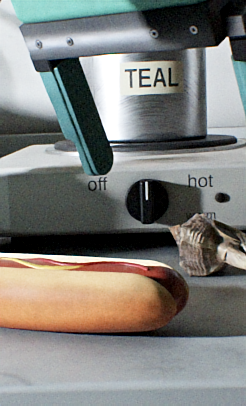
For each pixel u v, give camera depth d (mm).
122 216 512
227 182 506
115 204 511
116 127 616
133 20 342
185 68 614
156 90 606
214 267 433
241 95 352
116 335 335
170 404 279
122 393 279
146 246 534
